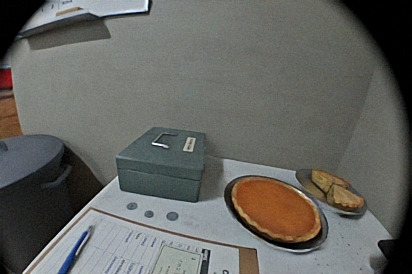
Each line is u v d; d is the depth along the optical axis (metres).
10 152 0.434
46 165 0.463
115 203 0.303
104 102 0.590
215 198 0.358
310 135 0.525
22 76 0.580
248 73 0.475
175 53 0.480
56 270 0.162
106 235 0.231
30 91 0.612
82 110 0.619
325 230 0.259
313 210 0.303
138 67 0.515
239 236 0.268
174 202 0.330
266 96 0.497
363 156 0.429
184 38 0.455
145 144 0.366
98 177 0.773
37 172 0.425
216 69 0.485
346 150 0.516
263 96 0.498
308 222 0.269
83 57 0.517
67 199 0.654
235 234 0.272
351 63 0.390
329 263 0.217
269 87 0.482
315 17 0.357
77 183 0.825
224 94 0.516
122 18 0.443
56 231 0.558
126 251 0.213
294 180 0.477
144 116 0.593
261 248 0.248
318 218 0.274
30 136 0.602
